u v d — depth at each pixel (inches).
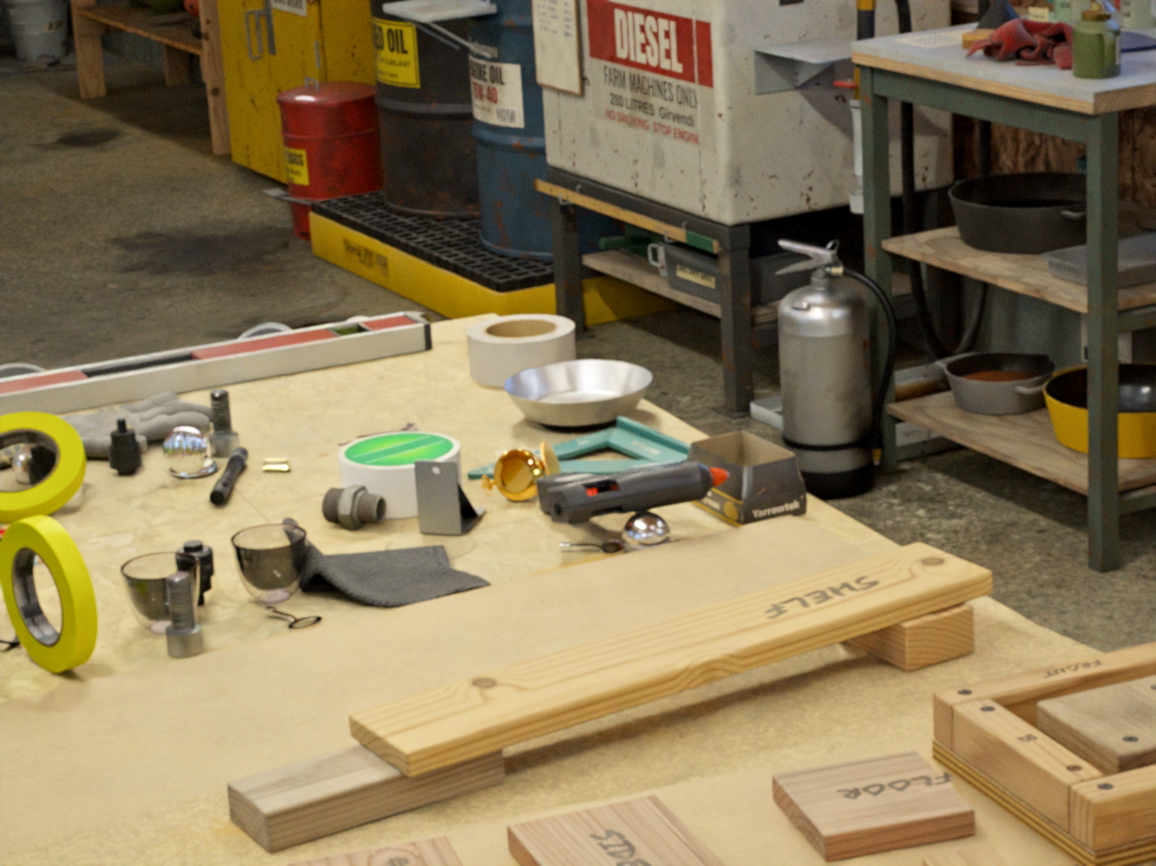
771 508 96.80
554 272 265.45
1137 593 192.98
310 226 305.18
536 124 268.08
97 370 117.45
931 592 80.94
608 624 87.24
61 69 438.01
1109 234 190.15
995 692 72.62
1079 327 233.47
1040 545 203.41
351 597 92.29
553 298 267.50
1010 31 197.71
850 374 213.17
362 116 309.22
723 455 100.47
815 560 91.73
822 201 237.70
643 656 77.73
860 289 245.93
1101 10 190.80
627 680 76.18
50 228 327.16
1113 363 193.01
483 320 125.90
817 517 97.28
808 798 69.93
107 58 446.82
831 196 238.01
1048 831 68.26
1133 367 213.22
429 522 97.64
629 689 75.97
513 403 112.93
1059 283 199.59
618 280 270.42
